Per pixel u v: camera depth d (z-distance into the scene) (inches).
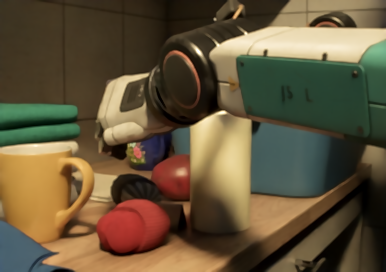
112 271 19.34
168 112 17.91
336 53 10.90
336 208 38.04
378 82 10.13
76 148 28.57
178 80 15.58
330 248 46.97
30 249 17.95
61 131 27.53
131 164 44.59
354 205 41.92
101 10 45.36
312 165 30.85
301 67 11.72
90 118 45.08
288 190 31.56
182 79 15.38
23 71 38.16
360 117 10.81
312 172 31.00
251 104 13.70
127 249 20.79
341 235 46.33
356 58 10.44
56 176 22.11
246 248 22.22
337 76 10.93
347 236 46.04
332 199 33.84
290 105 12.50
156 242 21.77
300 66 11.74
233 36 15.39
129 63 49.38
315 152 30.64
